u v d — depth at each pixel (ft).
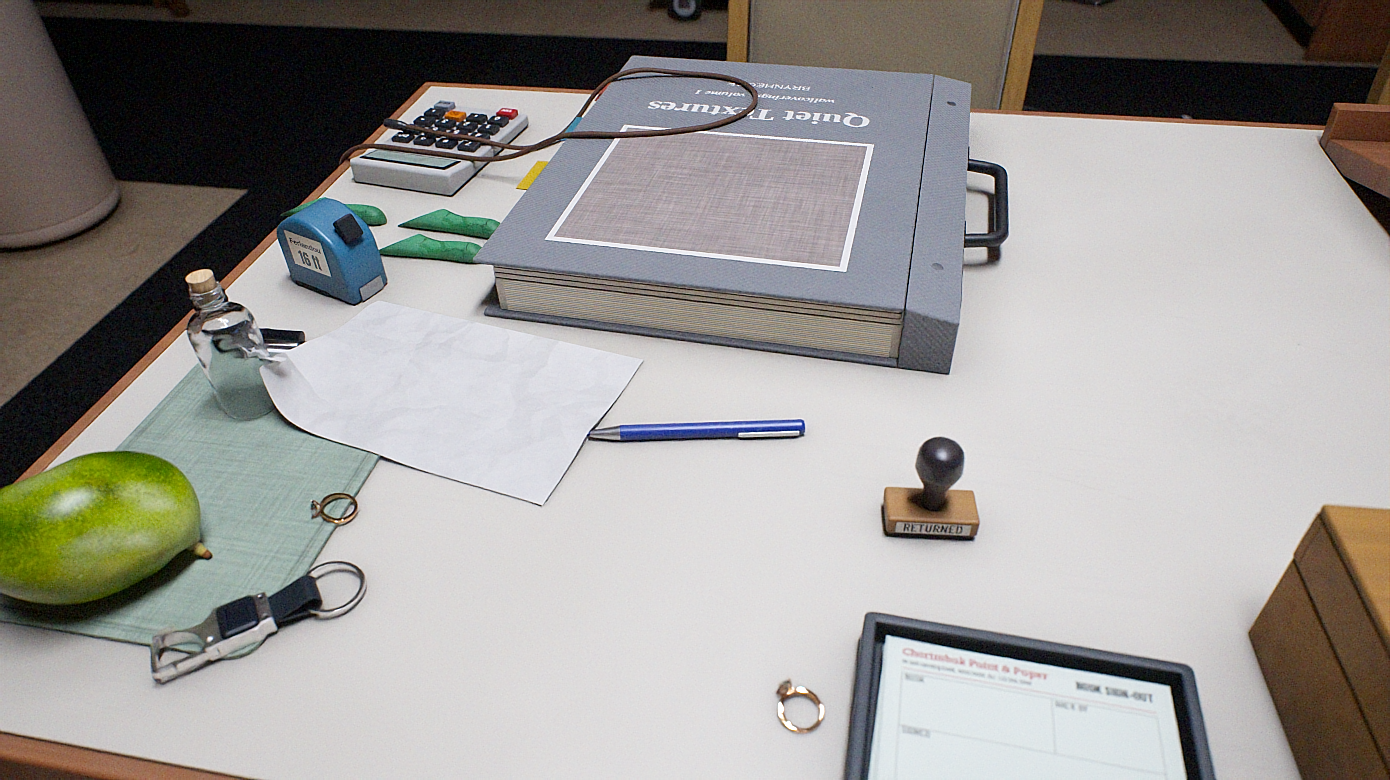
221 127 9.218
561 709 1.470
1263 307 2.223
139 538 1.571
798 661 1.523
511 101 3.303
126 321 6.692
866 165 2.489
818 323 2.089
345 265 2.281
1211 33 10.337
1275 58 9.739
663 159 2.552
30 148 7.080
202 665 1.554
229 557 1.716
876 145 2.580
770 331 2.136
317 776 1.398
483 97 3.338
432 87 3.424
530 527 1.765
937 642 1.493
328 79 10.090
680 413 1.999
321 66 10.390
